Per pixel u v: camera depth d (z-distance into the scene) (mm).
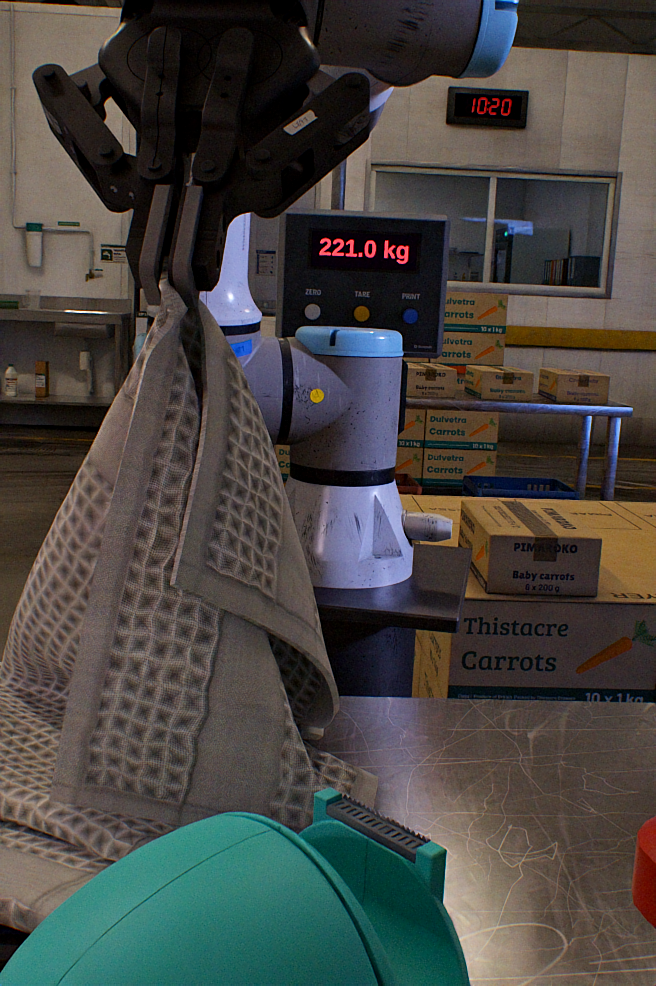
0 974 182
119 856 303
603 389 3824
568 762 428
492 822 376
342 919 182
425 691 2007
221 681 314
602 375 3818
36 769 353
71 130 355
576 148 7641
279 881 183
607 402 3834
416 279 1536
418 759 425
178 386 327
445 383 3795
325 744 435
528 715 475
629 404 8013
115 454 343
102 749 313
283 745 318
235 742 313
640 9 14559
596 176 7707
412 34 532
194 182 346
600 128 7625
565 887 336
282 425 795
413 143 7572
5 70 7330
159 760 313
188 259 327
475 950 302
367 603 767
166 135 352
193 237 332
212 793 316
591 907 326
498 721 466
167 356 326
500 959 298
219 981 166
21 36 7295
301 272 1525
